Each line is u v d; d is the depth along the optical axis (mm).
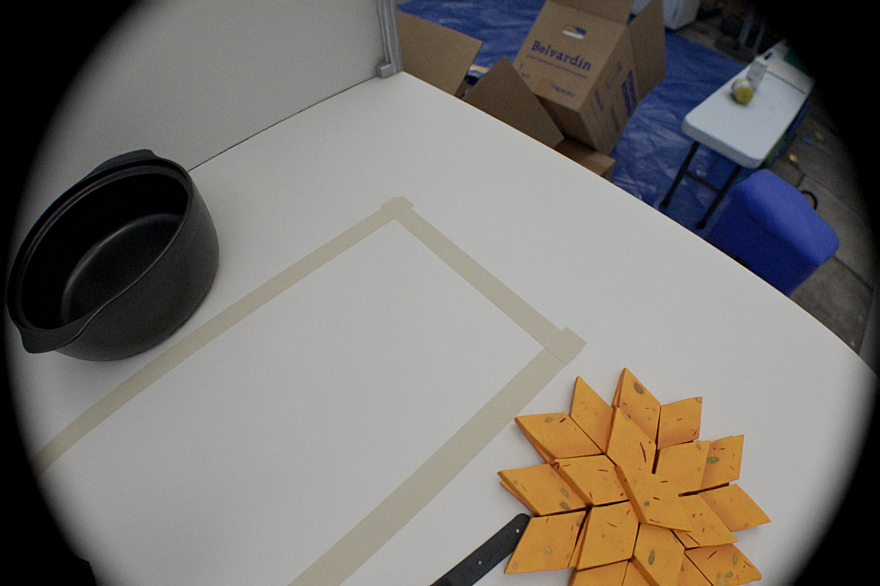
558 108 1273
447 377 313
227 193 446
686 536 227
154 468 278
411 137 488
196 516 260
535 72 1245
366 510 262
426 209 417
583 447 267
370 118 515
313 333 339
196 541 251
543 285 358
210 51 403
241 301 360
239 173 465
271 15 423
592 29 1138
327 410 302
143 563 241
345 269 376
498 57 2299
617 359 316
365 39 528
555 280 361
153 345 338
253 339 338
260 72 460
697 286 352
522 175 441
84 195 358
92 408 305
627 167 1698
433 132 492
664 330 329
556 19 1191
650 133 1841
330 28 483
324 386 312
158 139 424
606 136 1526
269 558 246
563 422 277
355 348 330
